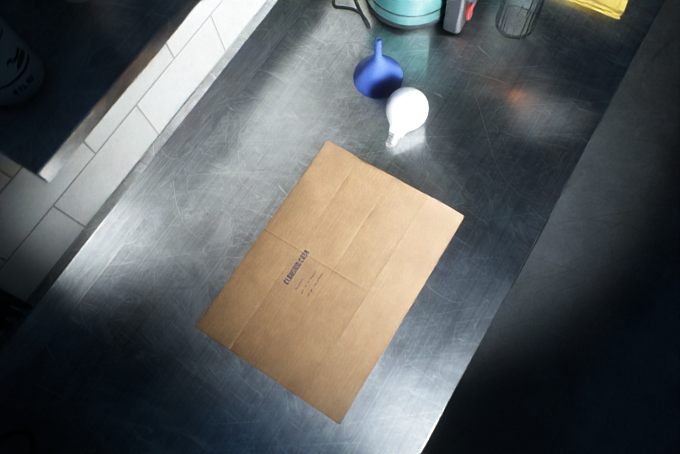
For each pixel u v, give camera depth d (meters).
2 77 0.462
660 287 1.847
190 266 1.008
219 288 0.992
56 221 0.864
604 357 1.783
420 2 1.073
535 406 1.745
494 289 0.967
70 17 0.528
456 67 1.117
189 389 0.937
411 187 1.033
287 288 0.982
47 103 0.498
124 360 0.958
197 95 1.008
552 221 1.939
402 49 1.137
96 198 0.921
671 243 1.893
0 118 0.495
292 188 1.048
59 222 0.871
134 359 0.958
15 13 0.533
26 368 0.955
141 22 0.522
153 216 1.043
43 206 0.823
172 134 0.986
